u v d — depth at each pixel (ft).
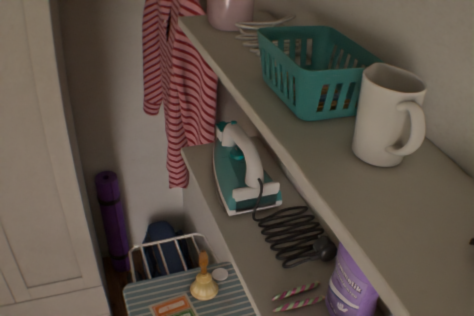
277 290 2.647
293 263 2.825
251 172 2.936
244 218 3.114
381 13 2.058
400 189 1.626
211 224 6.313
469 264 1.349
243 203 3.030
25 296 5.395
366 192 1.594
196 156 3.643
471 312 1.198
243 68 2.352
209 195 3.274
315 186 1.596
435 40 1.769
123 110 6.561
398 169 1.728
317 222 3.113
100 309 6.096
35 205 4.698
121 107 6.517
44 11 3.489
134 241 8.247
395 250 1.376
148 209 7.919
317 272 2.782
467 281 1.291
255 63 2.419
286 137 1.836
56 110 4.125
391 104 1.539
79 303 5.862
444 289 1.262
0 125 3.974
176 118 4.221
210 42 2.633
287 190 3.393
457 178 1.720
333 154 1.767
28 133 4.162
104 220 7.155
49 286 5.462
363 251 1.364
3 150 4.145
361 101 1.636
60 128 4.260
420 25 1.830
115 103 6.436
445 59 1.743
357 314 2.300
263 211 3.186
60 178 4.605
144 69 5.377
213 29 2.832
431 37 1.786
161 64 4.909
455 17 1.625
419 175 1.709
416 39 1.878
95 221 7.608
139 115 6.724
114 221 7.157
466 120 1.713
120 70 6.148
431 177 1.707
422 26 1.820
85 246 5.309
